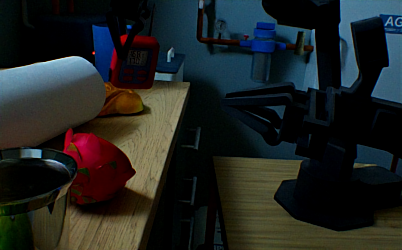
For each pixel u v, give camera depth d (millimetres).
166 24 1748
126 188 534
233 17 1724
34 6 1415
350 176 796
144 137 723
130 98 840
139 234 435
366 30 354
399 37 1520
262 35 1607
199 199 2029
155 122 809
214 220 1100
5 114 519
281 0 608
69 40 1294
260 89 438
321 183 780
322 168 823
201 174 1982
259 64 1651
